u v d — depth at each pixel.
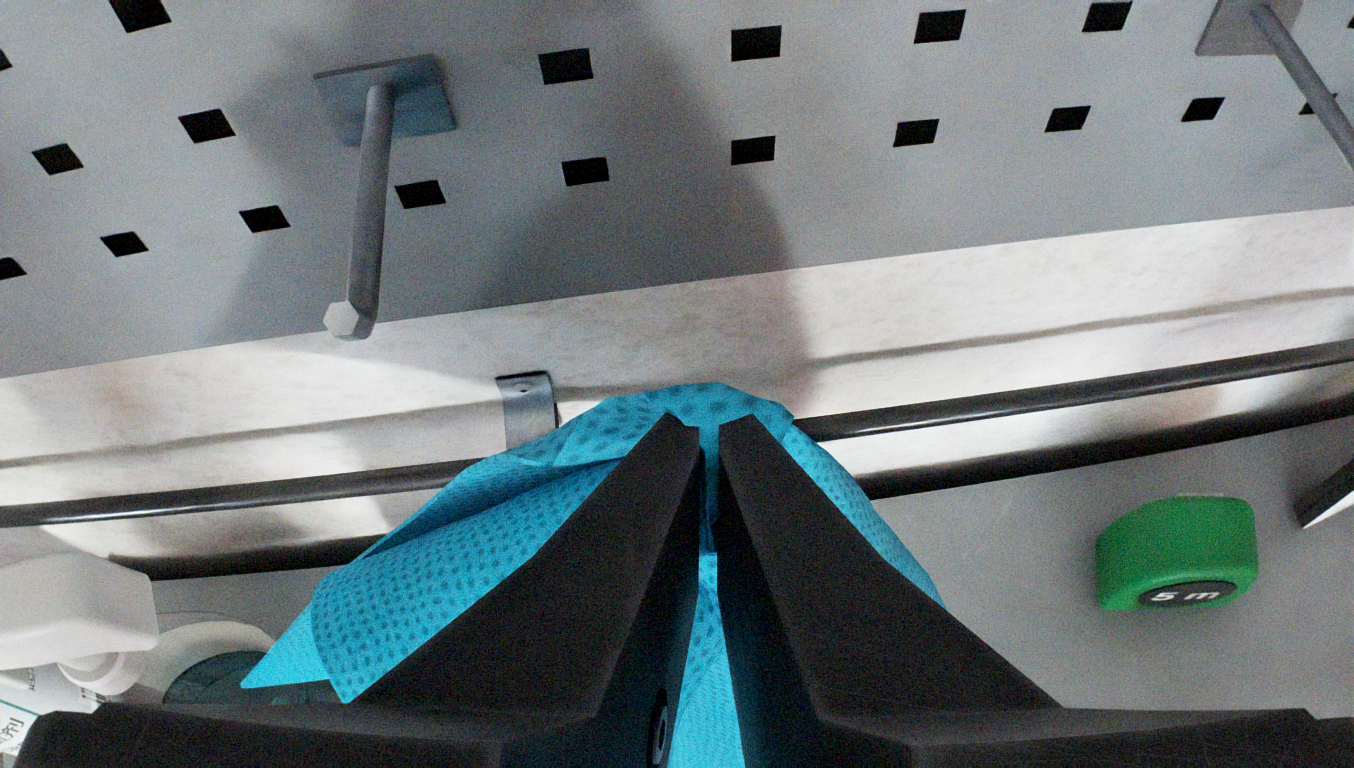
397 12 0.205
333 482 0.406
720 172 0.268
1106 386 0.411
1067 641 0.512
